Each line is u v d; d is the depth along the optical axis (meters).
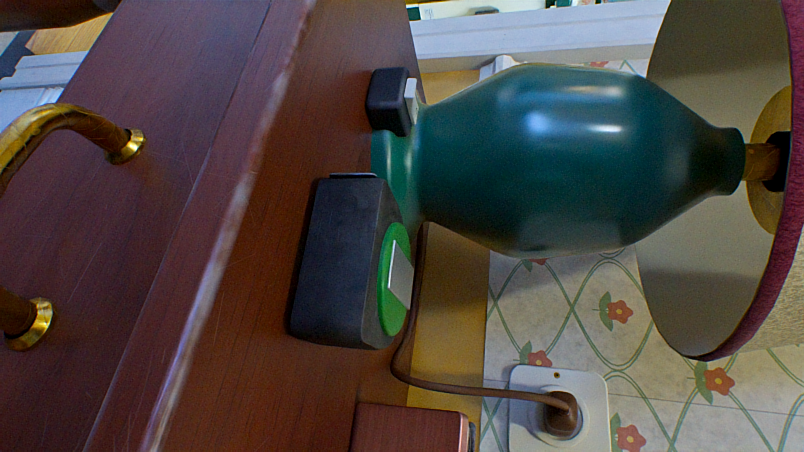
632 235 0.279
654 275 0.381
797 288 0.200
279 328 0.182
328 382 0.233
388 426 0.255
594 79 0.271
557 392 0.366
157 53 0.244
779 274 0.193
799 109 0.178
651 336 0.411
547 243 0.285
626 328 0.419
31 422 0.152
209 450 0.141
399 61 0.354
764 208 0.304
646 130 0.254
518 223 0.276
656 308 0.356
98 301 0.171
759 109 0.362
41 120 0.169
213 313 0.141
